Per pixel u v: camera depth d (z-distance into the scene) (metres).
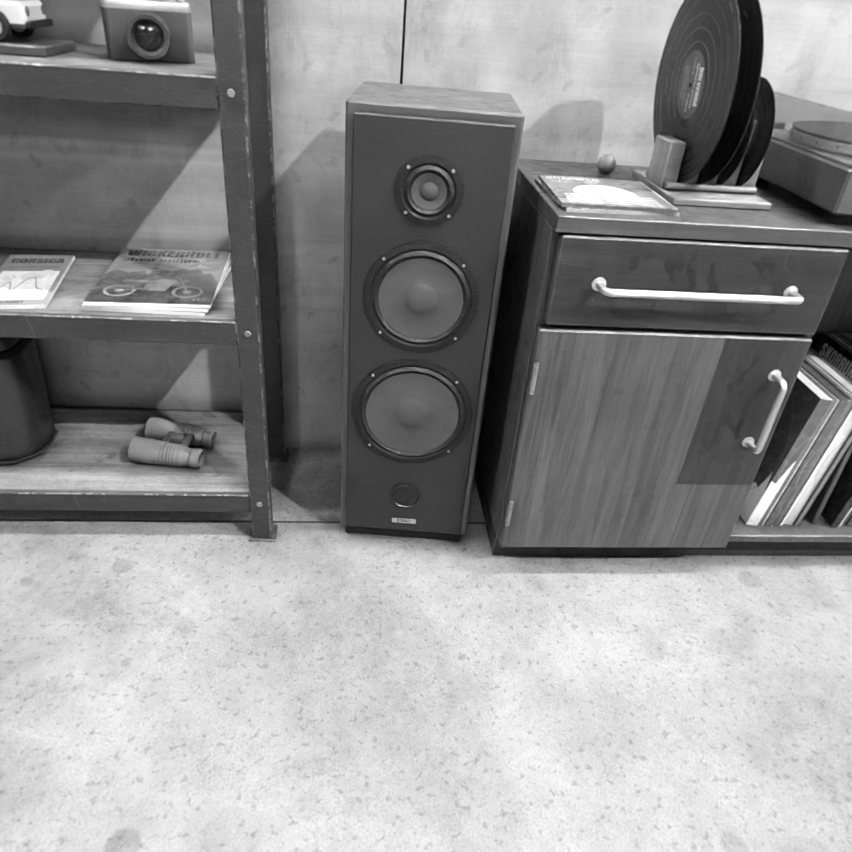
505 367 1.344
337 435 1.737
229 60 0.969
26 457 1.417
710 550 1.511
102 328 1.173
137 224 1.418
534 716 1.148
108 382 1.609
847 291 1.556
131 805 0.978
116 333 1.180
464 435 1.321
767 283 1.100
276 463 1.688
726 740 1.137
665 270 1.075
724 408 1.227
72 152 1.335
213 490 1.394
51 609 1.260
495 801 1.022
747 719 1.174
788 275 1.095
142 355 1.578
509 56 1.302
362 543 1.470
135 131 1.323
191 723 1.091
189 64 1.075
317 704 1.137
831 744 1.145
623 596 1.396
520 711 1.154
